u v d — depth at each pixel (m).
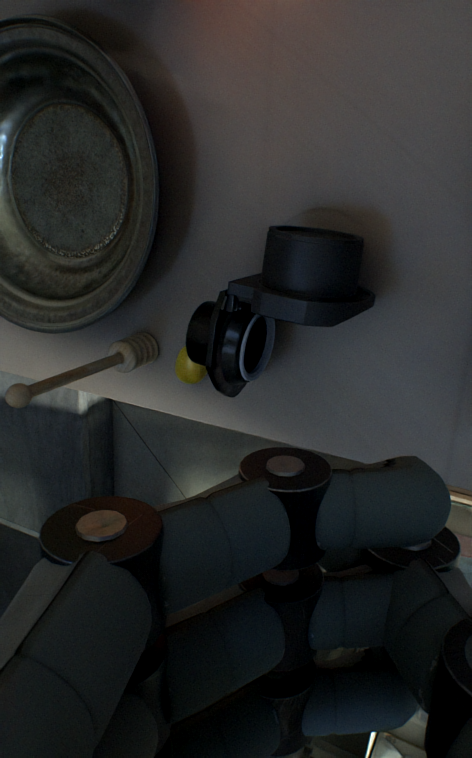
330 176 0.308
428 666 0.085
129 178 0.361
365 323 0.321
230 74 0.317
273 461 0.092
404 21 0.273
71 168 0.379
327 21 0.288
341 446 0.348
